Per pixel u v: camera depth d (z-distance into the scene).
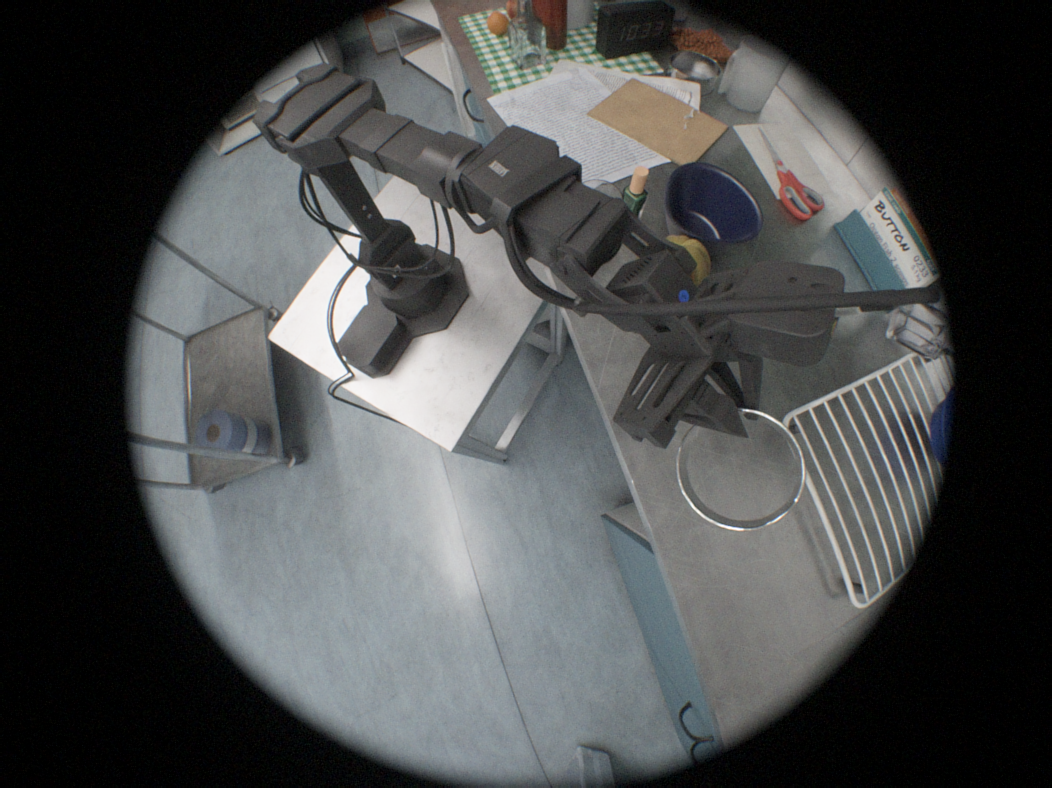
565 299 0.236
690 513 0.427
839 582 0.394
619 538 0.886
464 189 0.240
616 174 0.560
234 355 1.332
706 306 0.143
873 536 0.406
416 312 0.685
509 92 0.623
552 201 0.212
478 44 0.674
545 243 0.219
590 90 0.617
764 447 0.443
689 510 0.428
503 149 0.230
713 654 0.382
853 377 0.462
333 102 0.289
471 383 0.671
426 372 0.679
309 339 0.707
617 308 0.182
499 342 0.690
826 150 0.574
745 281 0.181
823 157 0.569
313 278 0.745
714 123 0.585
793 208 0.525
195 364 1.331
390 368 0.675
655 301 0.210
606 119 0.590
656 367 0.262
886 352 0.470
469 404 0.660
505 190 0.207
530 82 0.630
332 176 0.406
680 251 0.216
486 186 0.222
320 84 0.294
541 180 0.210
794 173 0.558
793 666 0.370
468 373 0.676
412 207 0.783
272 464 1.194
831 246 0.518
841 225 0.513
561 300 0.235
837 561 0.401
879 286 0.483
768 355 0.176
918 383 0.455
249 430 1.135
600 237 0.205
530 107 0.607
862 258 0.497
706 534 0.419
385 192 0.799
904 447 0.433
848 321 0.484
